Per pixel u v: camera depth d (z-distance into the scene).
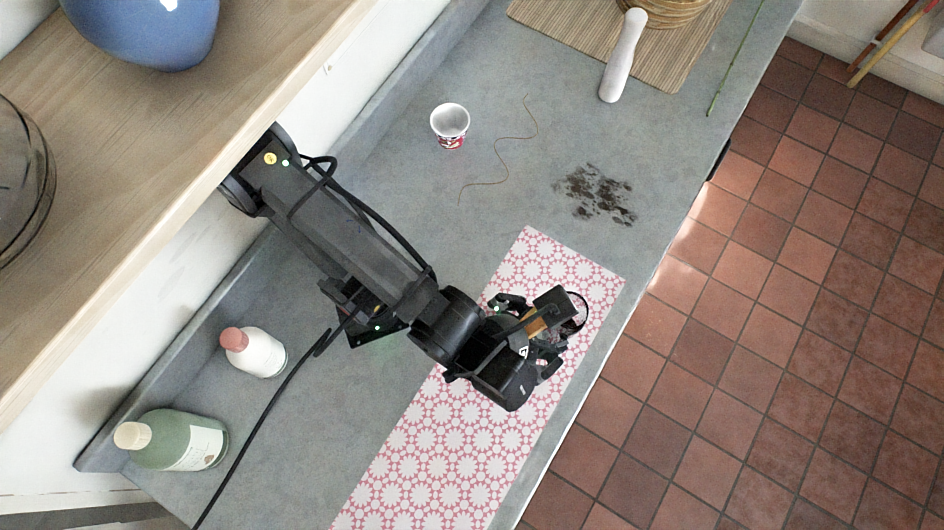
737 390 1.741
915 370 1.757
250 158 0.564
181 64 0.418
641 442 1.692
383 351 0.911
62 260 0.380
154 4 0.362
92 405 0.749
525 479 0.843
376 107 0.967
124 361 0.760
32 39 0.445
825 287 1.853
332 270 0.742
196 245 0.767
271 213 0.656
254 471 0.851
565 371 0.894
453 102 1.074
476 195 1.006
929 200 1.956
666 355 1.781
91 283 0.375
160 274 0.733
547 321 0.712
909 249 1.894
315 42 0.441
